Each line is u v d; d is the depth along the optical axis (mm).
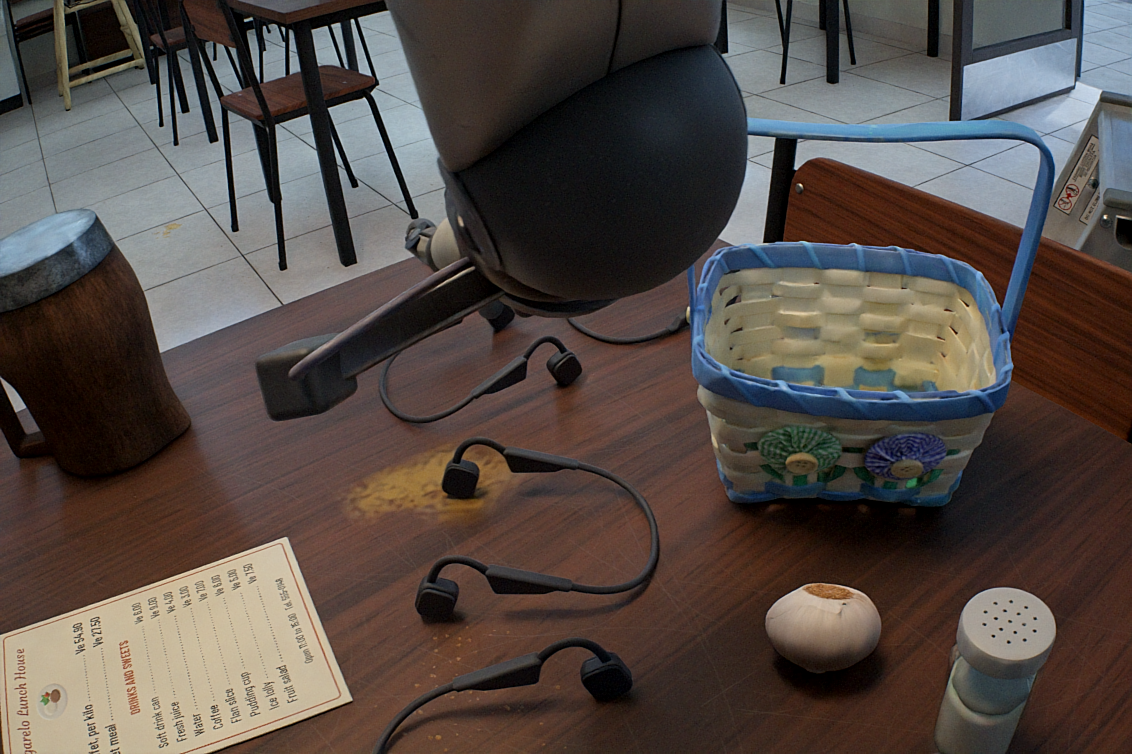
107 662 513
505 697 480
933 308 605
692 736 448
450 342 794
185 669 507
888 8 4320
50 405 632
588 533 582
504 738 458
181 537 610
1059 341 702
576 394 711
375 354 258
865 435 510
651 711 464
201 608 549
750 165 3076
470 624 527
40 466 694
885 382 635
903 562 530
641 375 724
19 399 2272
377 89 4345
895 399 482
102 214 3378
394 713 476
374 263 2714
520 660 459
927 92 3628
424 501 622
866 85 3746
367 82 2718
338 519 614
